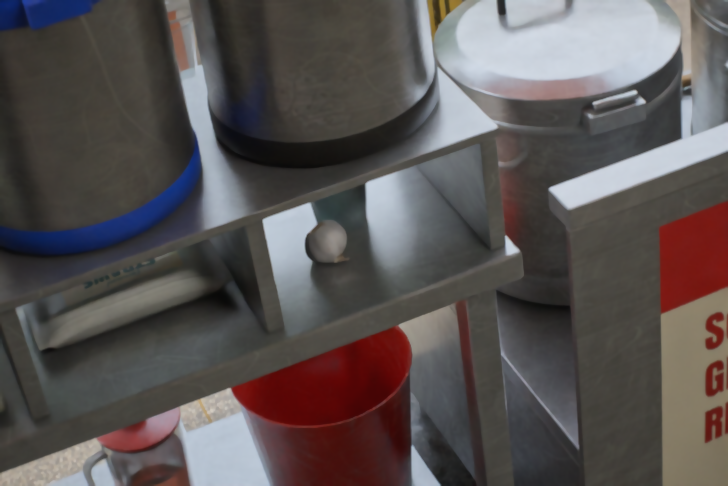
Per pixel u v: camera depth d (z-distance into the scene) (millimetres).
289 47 1625
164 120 1627
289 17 1604
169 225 1664
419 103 1731
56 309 1783
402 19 1663
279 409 2414
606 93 2043
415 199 1933
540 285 2229
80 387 1733
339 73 1648
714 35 2255
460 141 1723
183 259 1821
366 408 2447
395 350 2331
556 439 2097
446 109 1774
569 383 2132
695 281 1939
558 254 2192
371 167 1702
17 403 1724
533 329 2227
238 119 1713
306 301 1804
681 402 2047
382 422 2212
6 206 1618
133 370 1745
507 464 2043
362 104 1677
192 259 1826
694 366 2020
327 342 1780
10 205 1614
